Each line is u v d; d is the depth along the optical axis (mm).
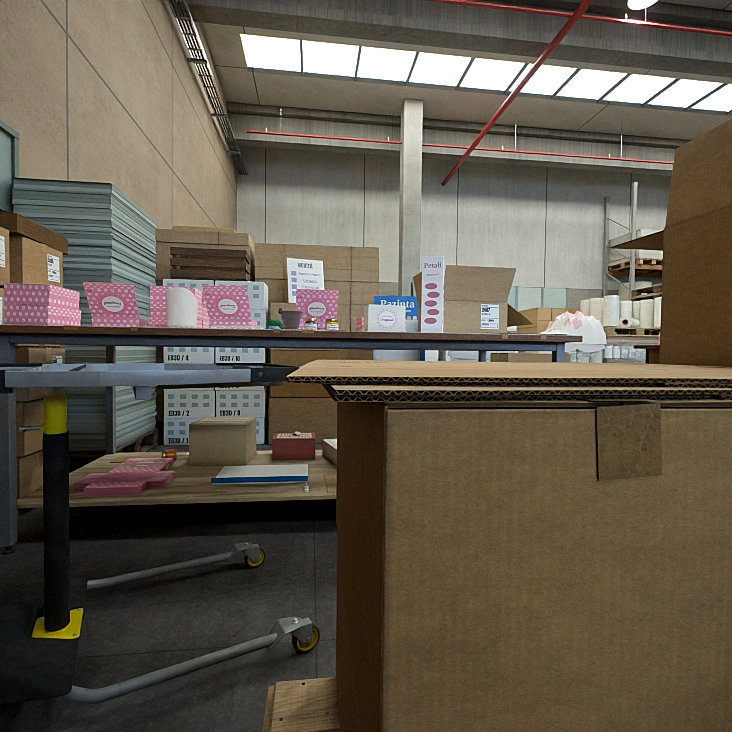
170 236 3896
